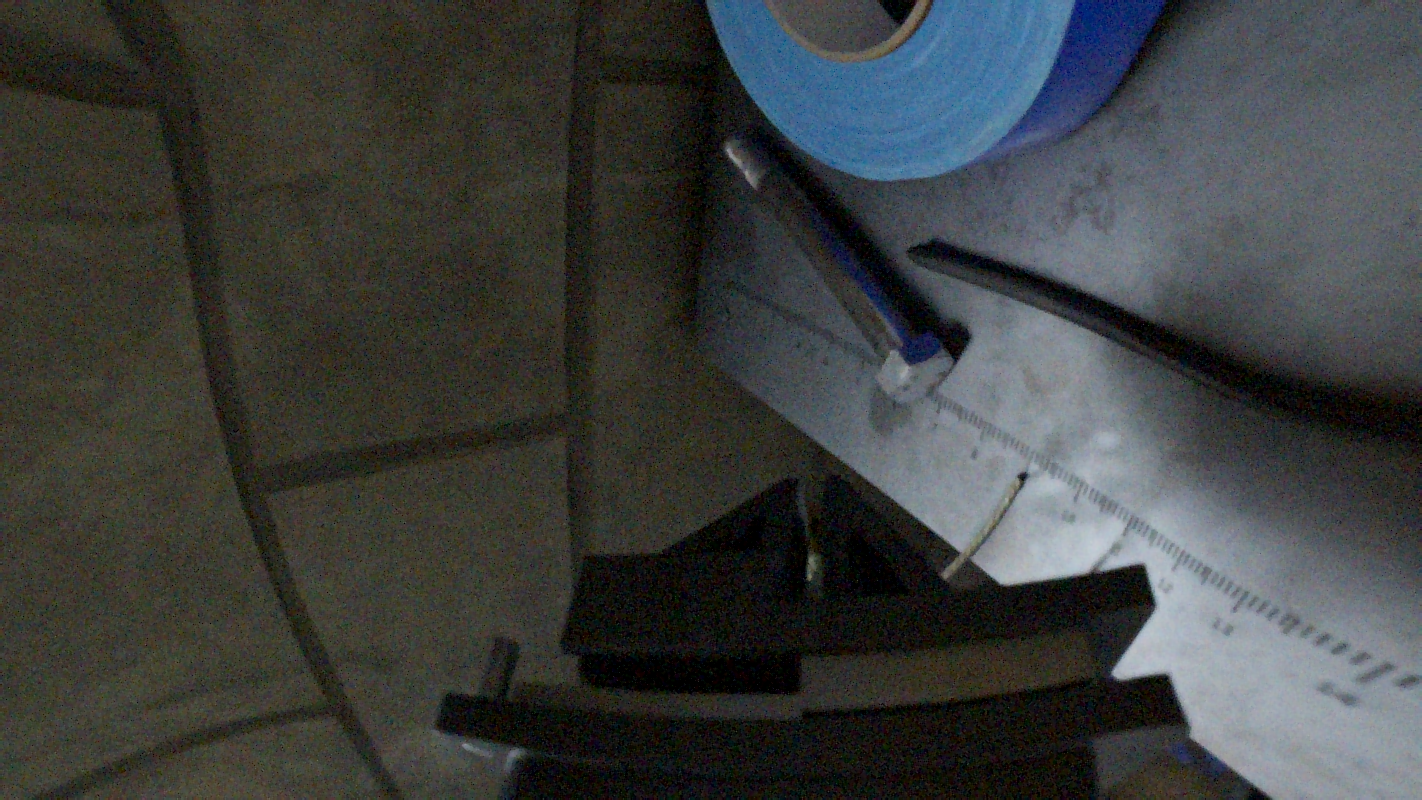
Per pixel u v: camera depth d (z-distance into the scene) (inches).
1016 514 7.15
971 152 4.98
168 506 9.69
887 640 2.91
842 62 5.72
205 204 8.23
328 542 12.26
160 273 8.09
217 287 8.98
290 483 11.34
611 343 13.86
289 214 9.18
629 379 14.51
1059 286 6.14
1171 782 27.52
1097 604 2.65
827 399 10.20
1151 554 5.39
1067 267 6.00
